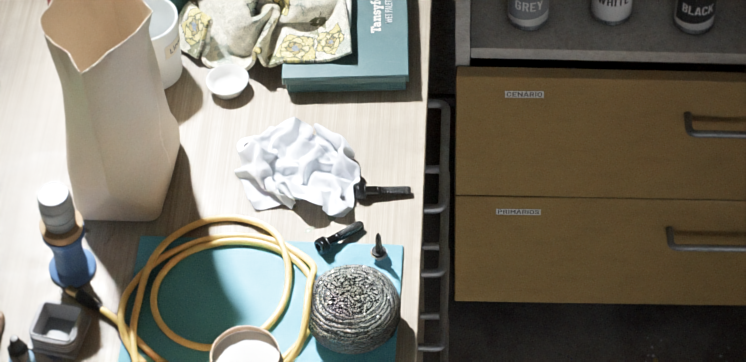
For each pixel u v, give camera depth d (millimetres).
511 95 2170
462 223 2370
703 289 2461
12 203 1752
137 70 1613
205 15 1853
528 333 2555
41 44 1897
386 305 1598
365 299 1601
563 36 2161
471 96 2175
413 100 1827
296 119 1790
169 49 1805
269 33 1841
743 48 2141
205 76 1858
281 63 1830
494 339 2550
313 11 1849
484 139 2236
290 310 1655
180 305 1662
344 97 1832
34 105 1839
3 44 1899
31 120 1825
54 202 1602
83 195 1691
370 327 1587
